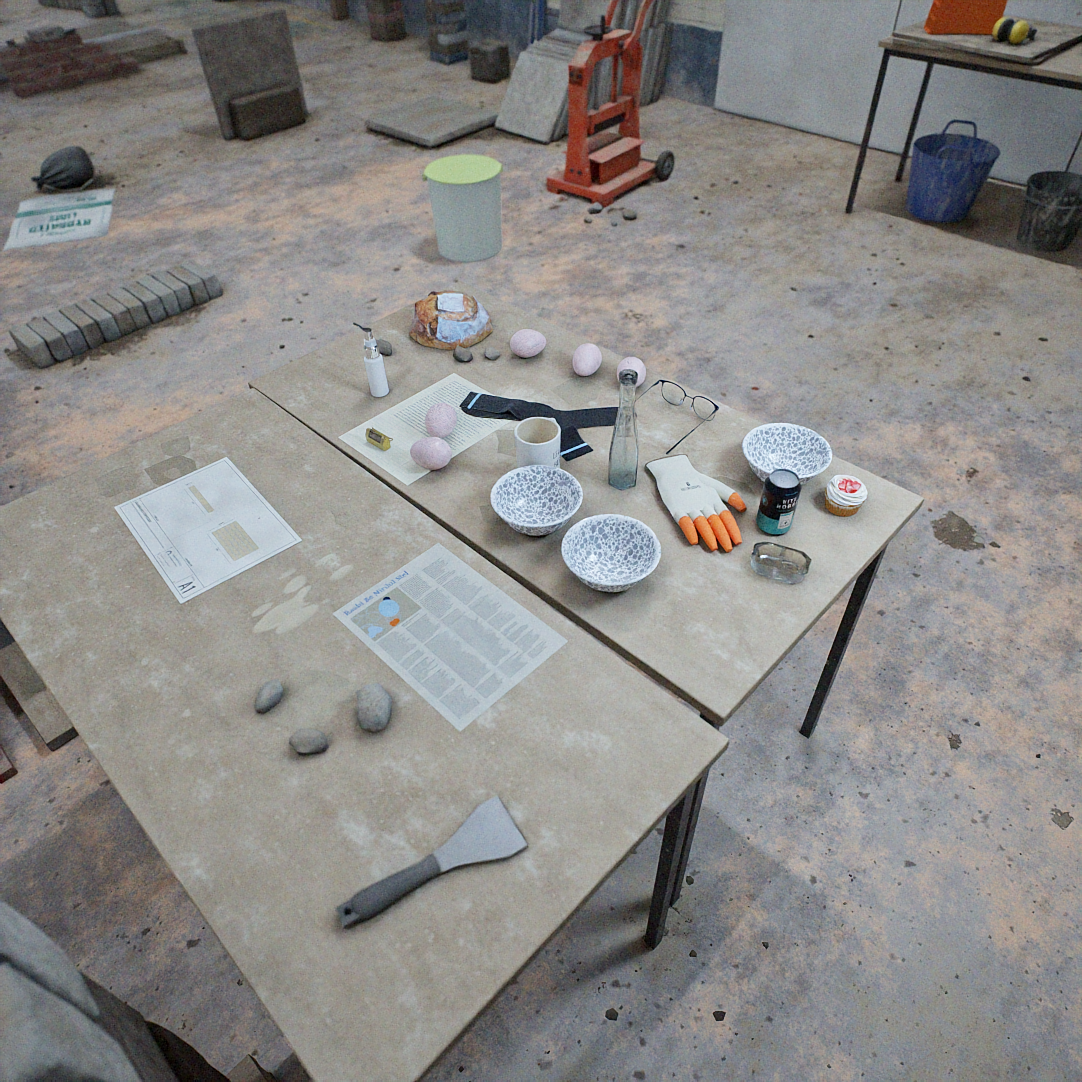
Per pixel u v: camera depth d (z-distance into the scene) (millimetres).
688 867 1677
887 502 1363
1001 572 2248
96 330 3186
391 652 1158
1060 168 4001
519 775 1015
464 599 1227
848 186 4211
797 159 4498
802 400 2854
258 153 4751
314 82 5757
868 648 2070
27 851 1732
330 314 3366
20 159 4765
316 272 3642
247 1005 1509
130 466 1477
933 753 1852
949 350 3066
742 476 1419
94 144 4924
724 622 1185
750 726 1914
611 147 4139
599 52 3757
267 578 1268
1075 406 2794
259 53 4800
